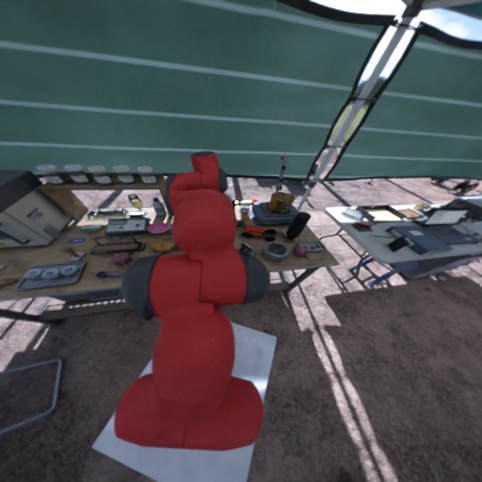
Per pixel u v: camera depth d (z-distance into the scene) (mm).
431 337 1388
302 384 1093
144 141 909
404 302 1618
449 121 1101
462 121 1117
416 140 1179
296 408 1007
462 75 894
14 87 670
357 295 1634
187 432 262
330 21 671
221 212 254
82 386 1002
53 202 938
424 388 1130
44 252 860
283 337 1296
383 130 1087
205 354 179
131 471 799
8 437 843
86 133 834
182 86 754
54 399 942
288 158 1157
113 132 847
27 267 787
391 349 1295
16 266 787
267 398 1029
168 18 601
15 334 1169
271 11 621
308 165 1237
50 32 581
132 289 214
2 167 917
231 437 264
